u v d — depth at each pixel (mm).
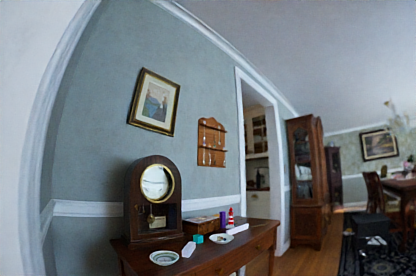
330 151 3918
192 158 1025
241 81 1723
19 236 113
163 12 1018
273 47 1510
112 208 617
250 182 2820
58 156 494
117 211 632
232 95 1484
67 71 379
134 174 580
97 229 552
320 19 1068
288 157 2380
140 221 642
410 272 591
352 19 962
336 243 1753
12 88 131
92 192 576
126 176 619
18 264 98
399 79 1537
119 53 751
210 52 1356
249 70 1840
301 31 1249
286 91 2368
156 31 953
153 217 657
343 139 4233
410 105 2190
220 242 615
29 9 135
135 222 541
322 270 1214
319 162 2265
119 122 722
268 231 789
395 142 3031
